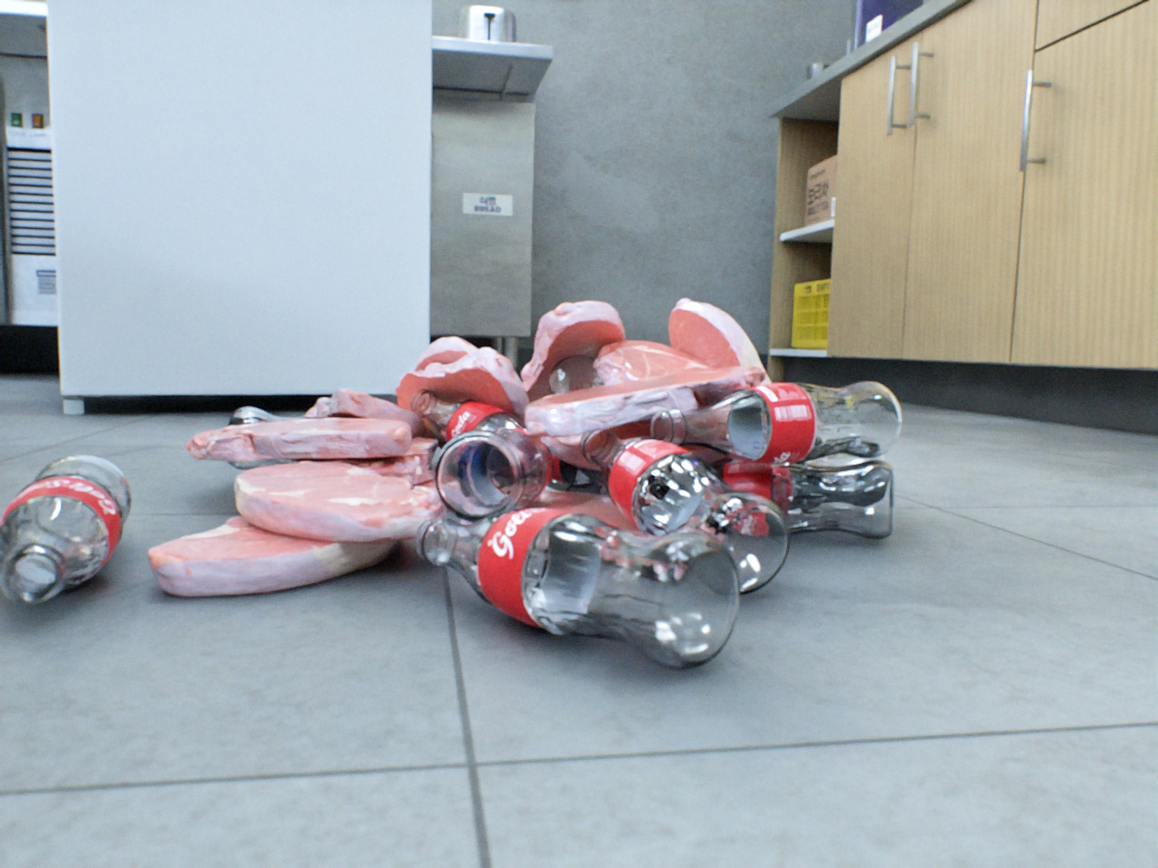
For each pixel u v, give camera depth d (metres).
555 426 0.541
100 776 0.254
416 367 0.822
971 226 1.869
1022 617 0.431
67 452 0.928
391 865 0.215
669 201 3.172
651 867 0.217
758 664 0.358
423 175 1.551
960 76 1.909
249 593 0.435
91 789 0.247
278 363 1.469
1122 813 0.248
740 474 0.594
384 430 0.628
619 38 3.076
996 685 0.342
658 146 3.143
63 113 1.289
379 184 1.517
